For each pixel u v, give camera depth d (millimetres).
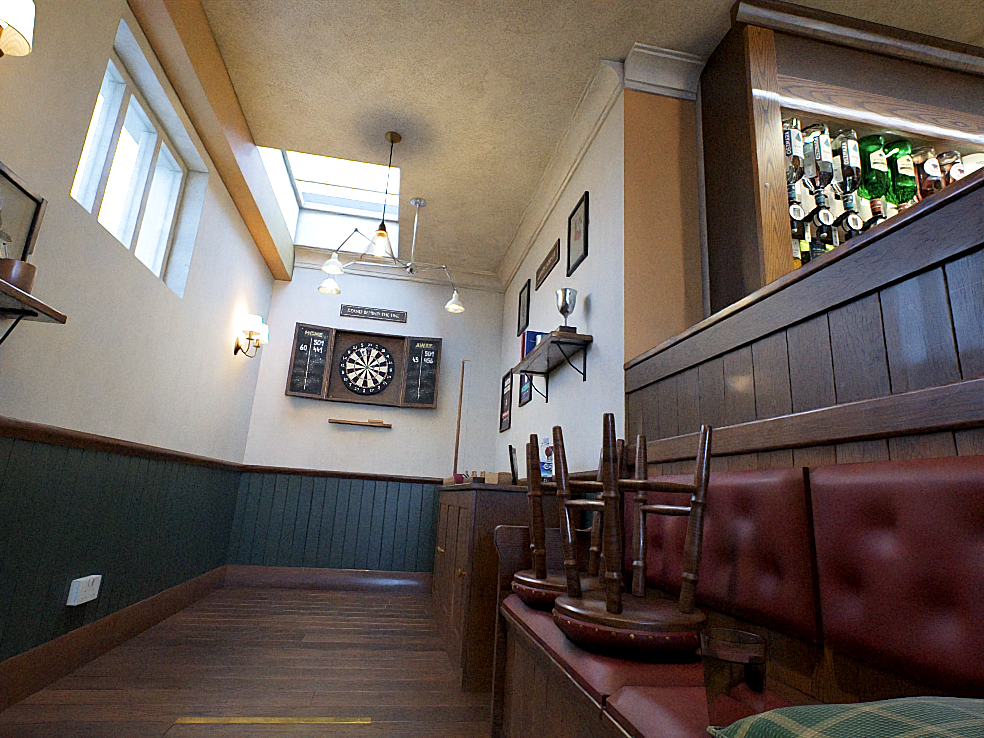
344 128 2969
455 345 4616
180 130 2536
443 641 2729
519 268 4270
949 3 2043
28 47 1304
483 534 2218
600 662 962
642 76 2382
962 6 2052
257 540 3990
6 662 1657
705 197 2259
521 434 3623
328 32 2352
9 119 1456
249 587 3884
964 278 842
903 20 2124
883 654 811
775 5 2071
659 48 2318
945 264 875
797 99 2041
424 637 2823
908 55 2194
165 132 2558
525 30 2279
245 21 2323
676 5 2122
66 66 1661
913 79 2189
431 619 3247
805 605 987
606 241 2398
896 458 866
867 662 880
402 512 4219
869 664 876
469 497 2308
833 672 942
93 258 1906
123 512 2315
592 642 1017
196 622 2830
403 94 2688
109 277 2019
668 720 720
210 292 3061
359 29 2326
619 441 1469
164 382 2585
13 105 1465
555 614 1110
